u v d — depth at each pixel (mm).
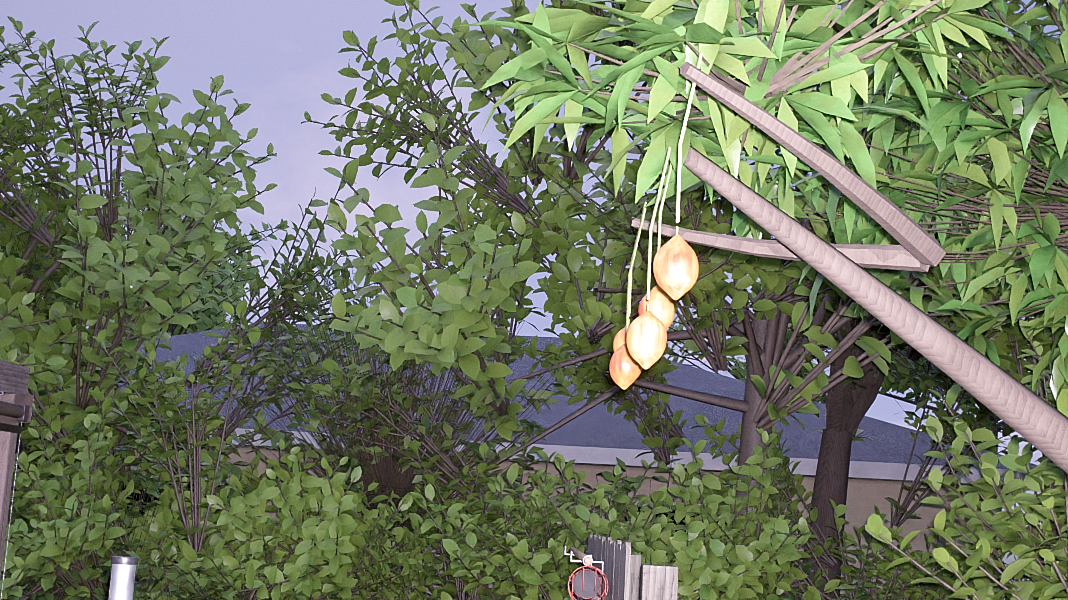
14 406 5874
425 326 8805
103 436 9769
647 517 8945
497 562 8861
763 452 9146
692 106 3325
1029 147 4282
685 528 9204
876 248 2918
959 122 3763
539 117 2813
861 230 4110
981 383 2736
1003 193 4384
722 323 9917
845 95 2572
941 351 2730
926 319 2736
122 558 2721
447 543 8622
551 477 9396
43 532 8803
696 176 2904
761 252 3127
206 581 8826
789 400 7973
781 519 8573
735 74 2442
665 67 2521
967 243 4385
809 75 2704
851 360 7662
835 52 2605
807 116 2589
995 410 2771
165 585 9242
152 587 8932
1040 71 4144
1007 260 4354
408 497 9307
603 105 3091
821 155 2424
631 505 8982
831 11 2629
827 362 7670
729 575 8234
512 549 8688
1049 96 3562
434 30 9054
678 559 8347
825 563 11891
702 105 2802
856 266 2734
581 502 9373
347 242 9803
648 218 9424
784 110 2549
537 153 9920
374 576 9234
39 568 9318
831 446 12228
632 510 8595
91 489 9249
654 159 2849
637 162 10167
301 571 8767
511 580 9389
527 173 9978
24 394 6055
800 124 2956
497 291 9155
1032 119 3610
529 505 8889
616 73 2374
